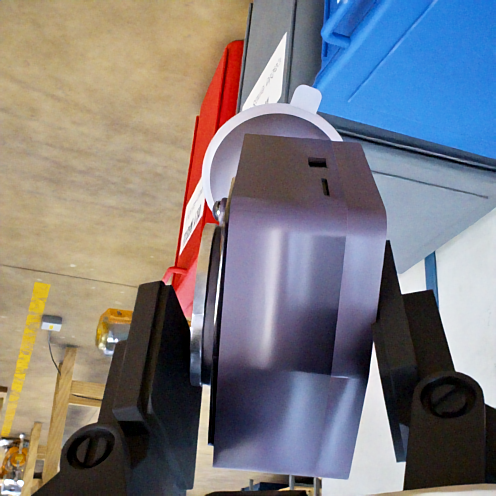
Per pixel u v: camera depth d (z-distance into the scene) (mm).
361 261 142
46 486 141
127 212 2905
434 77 1045
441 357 142
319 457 159
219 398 152
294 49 1335
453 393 130
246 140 185
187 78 2126
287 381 149
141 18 1911
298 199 146
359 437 1863
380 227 141
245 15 1883
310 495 8859
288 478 9345
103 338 3186
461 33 962
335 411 152
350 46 1009
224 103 1870
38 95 2233
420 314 153
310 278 143
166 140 2425
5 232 3123
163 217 2930
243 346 146
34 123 2370
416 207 1393
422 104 1103
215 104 1952
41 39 2002
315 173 163
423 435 123
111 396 156
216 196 261
